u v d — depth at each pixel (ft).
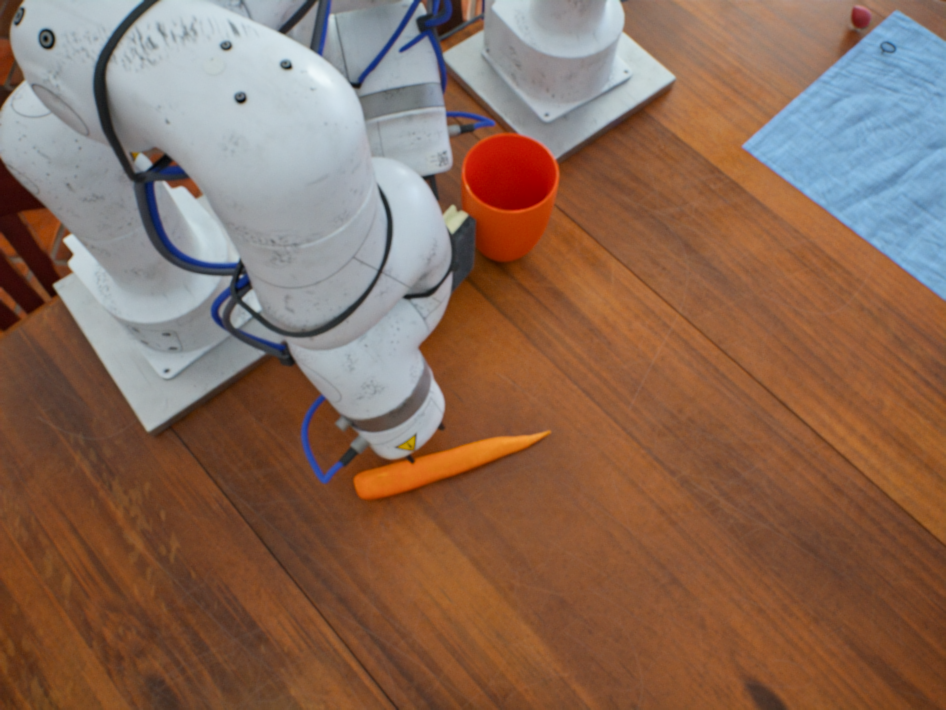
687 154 2.681
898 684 1.984
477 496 2.176
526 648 2.011
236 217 1.032
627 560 2.107
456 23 3.084
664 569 2.099
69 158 1.540
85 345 2.353
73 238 2.163
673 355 2.364
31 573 2.072
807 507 2.174
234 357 2.283
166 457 2.211
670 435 2.257
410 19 1.927
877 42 2.910
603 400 2.300
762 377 2.336
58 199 1.614
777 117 2.751
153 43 0.935
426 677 1.979
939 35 2.935
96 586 2.061
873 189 2.626
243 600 2.052
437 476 2.134
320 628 2.025
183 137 0.941
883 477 2.211
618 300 2.440
